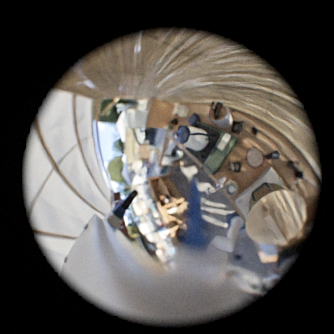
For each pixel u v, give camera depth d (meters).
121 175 17.735
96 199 0.701
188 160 1.626
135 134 3.049
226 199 0.948
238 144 0.263
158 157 1.343
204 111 0.370
